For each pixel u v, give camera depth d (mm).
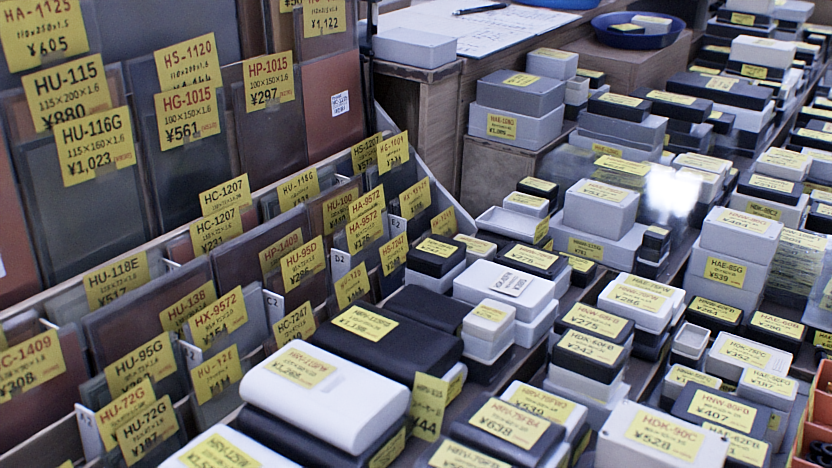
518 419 645
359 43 1089
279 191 889
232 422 718
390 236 996
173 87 780
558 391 741
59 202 698
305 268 869
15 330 649
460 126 1130
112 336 697
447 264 822
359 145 1014
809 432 746
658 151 1117
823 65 1862
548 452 624
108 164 732
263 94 880
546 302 815
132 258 735
